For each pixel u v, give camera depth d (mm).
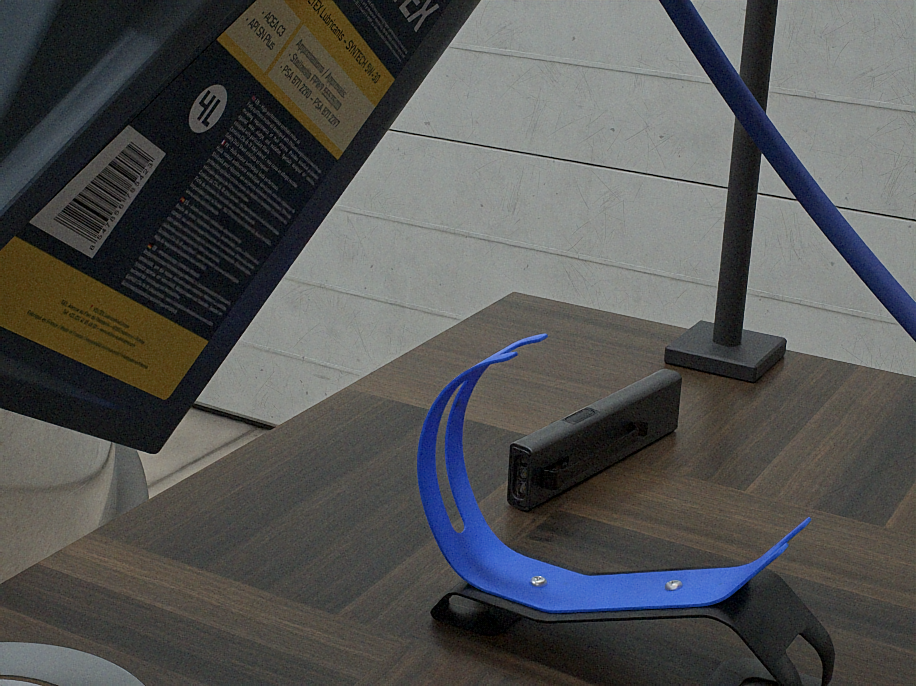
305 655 633
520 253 2455
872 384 939
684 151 2259
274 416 2830
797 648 652
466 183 2469
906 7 2036
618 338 999
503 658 636
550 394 906
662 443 846
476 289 2518
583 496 781
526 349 974
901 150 2094
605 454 789
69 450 992
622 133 2302
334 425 852
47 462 956
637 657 641
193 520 741
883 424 882
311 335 2728
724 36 2176
